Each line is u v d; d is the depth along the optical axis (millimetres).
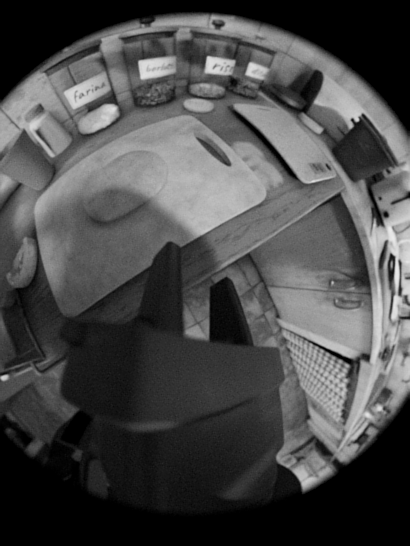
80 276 124
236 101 181
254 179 148
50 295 128
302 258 516
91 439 124
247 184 147
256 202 146
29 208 131
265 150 169
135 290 139
